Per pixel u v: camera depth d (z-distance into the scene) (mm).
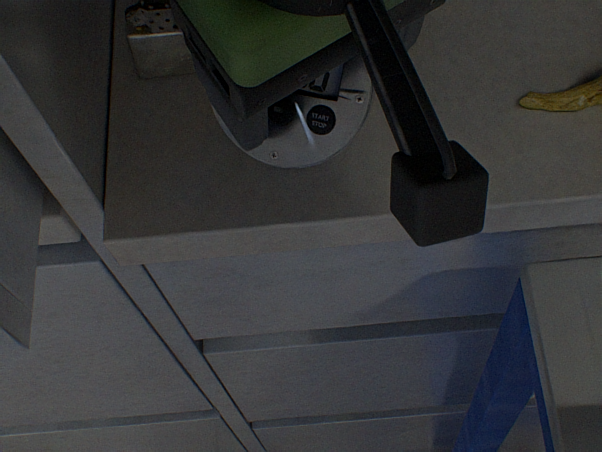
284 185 400
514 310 463
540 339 410
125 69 438
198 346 616
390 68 258
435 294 540
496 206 387
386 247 468
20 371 628
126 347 594
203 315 546
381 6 247
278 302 534
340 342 618
